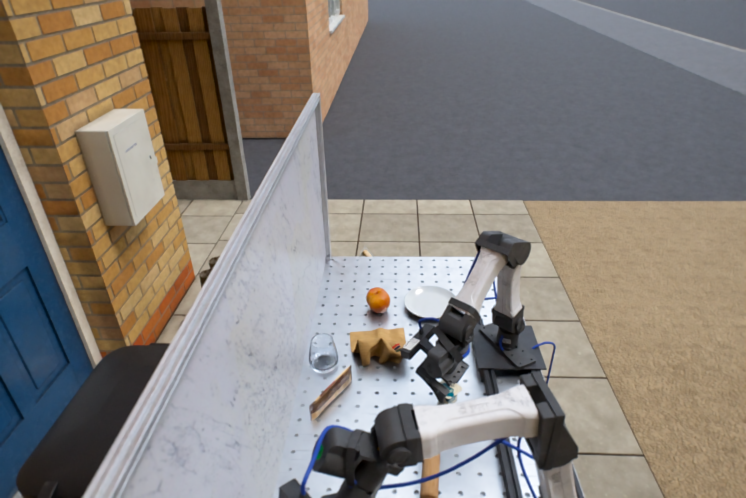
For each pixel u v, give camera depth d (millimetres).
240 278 918
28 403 2100
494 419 754
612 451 2157
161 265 2889
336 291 1872
